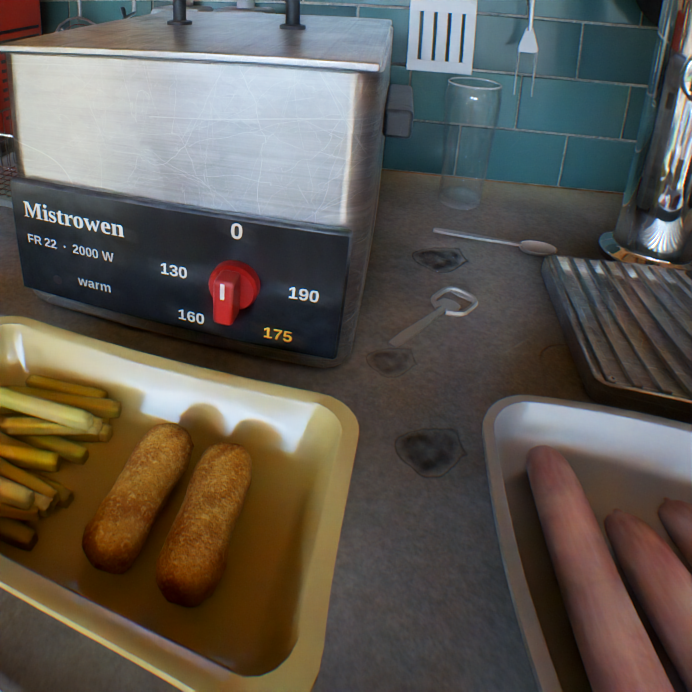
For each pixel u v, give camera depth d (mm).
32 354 339
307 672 147
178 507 246
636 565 193
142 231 353
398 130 381
